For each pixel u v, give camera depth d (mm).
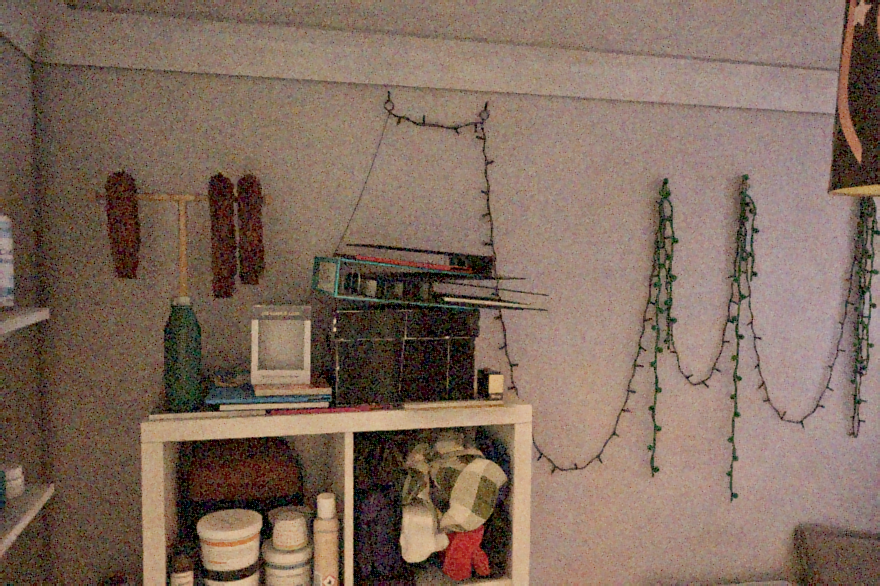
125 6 1516
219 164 1702
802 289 2118
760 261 2077
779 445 2134
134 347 1683
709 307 2046
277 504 1573
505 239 1886
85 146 1630
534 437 1942
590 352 1966
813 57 1866
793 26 1612
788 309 2111
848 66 954
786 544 2163
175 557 1362
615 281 1970
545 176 1901
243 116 1708
